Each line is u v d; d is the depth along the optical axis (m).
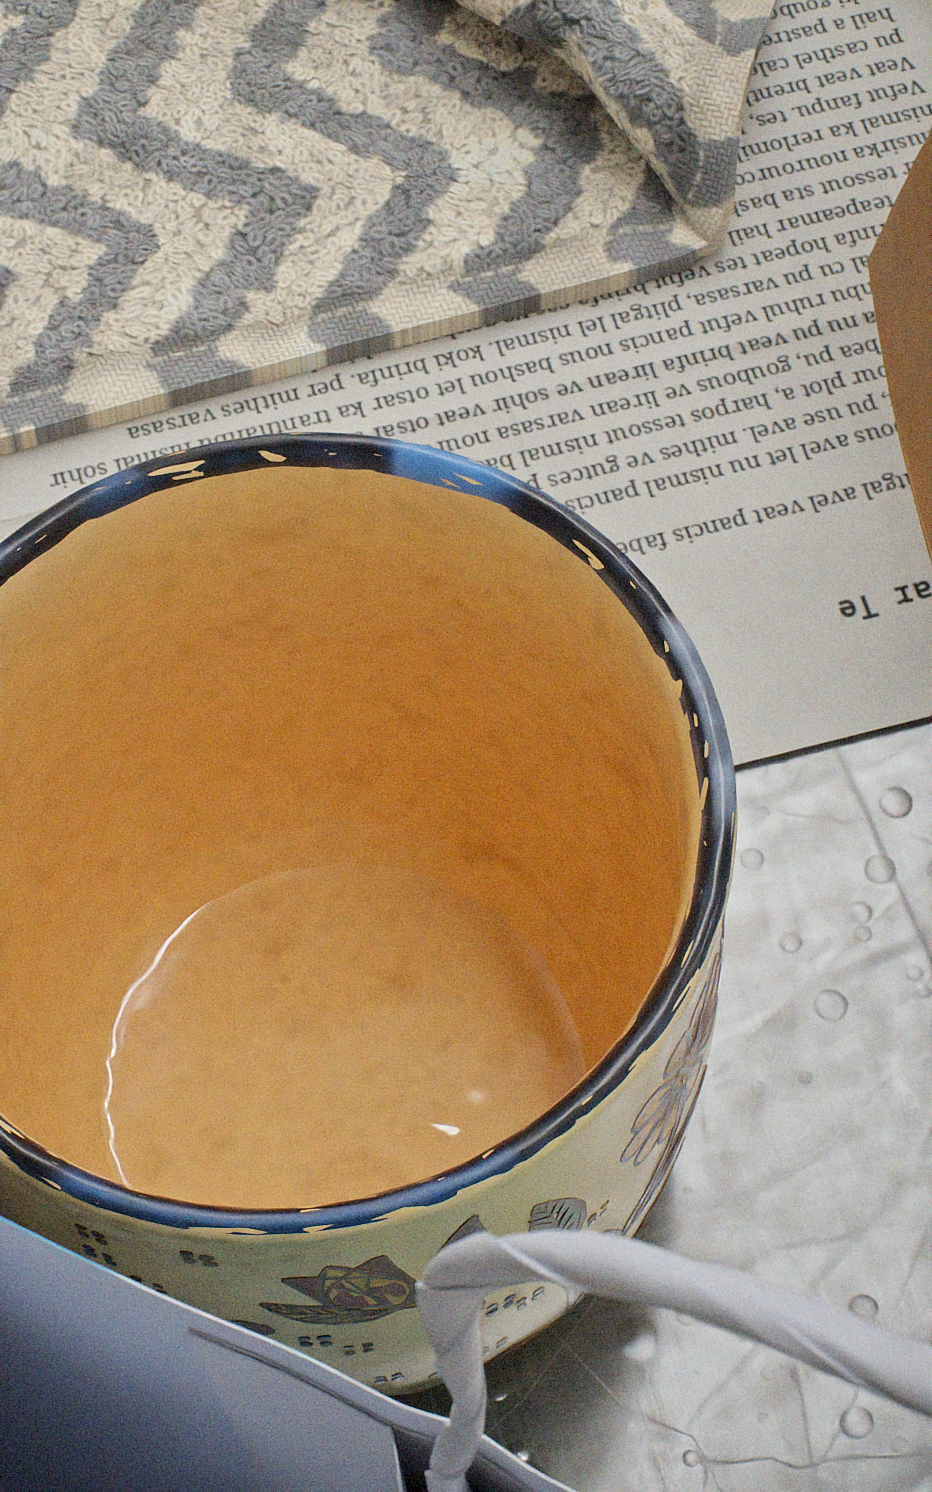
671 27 0.513
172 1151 0.450
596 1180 0.388
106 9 0.538
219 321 0.510
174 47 0.534
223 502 0.413
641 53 0.510
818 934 0.469
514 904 0.461
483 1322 0.406
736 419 0.505
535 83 0.528
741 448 0.503
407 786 0.460
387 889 0.465
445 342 0.512
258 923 0.464
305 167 0.522
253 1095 0.453
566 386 0.508
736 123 0.507
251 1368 0.233
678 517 0.498
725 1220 0.450
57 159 0.525
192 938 0.463
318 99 0.528
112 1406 0.273
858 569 0.493
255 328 0.509
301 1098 0.453
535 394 0.508
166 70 0.532
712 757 0.386
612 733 0.421
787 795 0.478
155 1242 0.372
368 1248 0.371
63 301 0.513
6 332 0.510
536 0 0.514
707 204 0.511
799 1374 0.440
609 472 0.501
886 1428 0.437
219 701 0.446
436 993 0.458
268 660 0.441
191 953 0.462
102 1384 0.266
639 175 0.520
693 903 0.380
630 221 0.516
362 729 0.454
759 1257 0.448
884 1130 0.455
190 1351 0.239
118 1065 0.456
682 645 0.393
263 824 0.465
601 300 0.515
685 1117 0.411
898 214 0.501
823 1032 0.462
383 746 0.456
